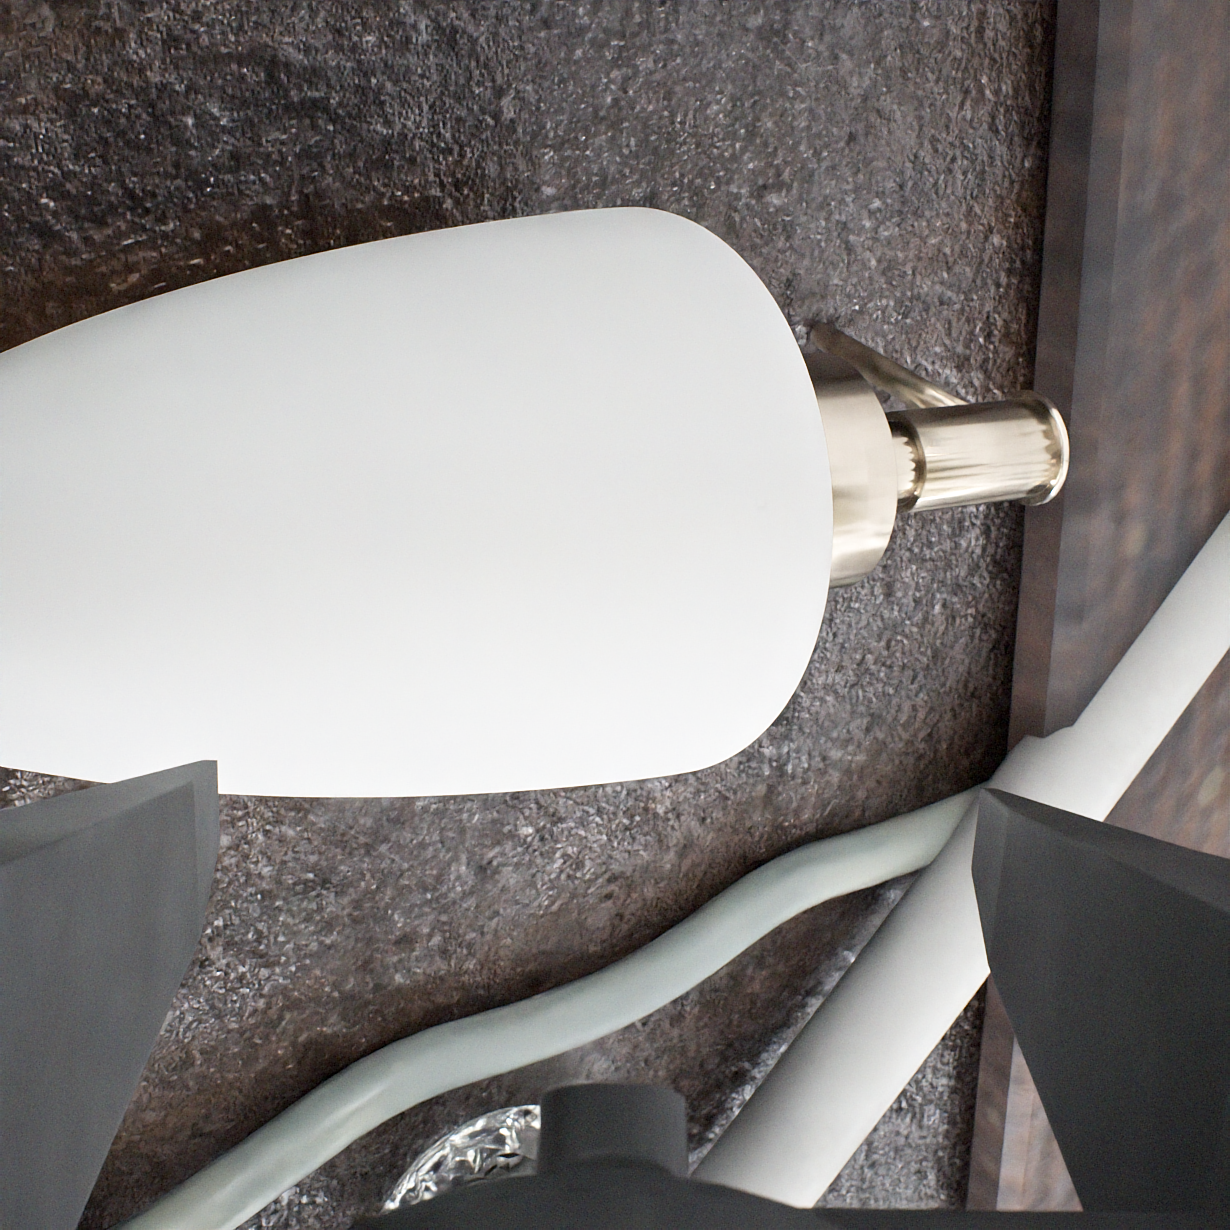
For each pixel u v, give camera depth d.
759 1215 0.146
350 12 0.325
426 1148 0.444
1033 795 0.482
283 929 0.395
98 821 0.203
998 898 0.235
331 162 0.334
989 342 0.441
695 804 0.447
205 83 0.316
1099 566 0.464
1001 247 0.431
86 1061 0.205
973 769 0.500
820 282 0.406
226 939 0.388
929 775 0.491
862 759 0.474
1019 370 0.450
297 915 0.396
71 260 0.315
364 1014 0.417
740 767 0.451
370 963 0.412
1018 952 0.229
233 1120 0.408
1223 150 0.430
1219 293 0.449
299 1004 0.405
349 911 0.403
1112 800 0.486
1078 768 0.480
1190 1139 0.187
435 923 0.418
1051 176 0.424
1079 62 0.407
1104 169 0.415
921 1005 0.479
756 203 0.389
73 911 0.198
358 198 0.340
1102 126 0.410
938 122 0.407
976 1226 0.161
